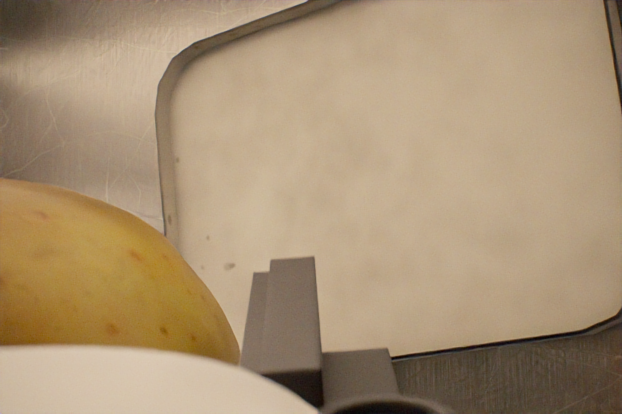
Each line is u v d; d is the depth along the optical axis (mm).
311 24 379
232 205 391
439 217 343
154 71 425
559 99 324
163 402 51
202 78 405
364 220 359
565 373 319
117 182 430
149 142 422
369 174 359
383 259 353
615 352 312
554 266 320
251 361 93
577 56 322
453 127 343
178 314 120
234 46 397
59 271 113
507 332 326
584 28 322
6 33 477
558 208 321
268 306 104
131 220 129
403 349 346
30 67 466
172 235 401
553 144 324
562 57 325
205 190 399
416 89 352
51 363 56
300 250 372
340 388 104
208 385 53
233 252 388
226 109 397
